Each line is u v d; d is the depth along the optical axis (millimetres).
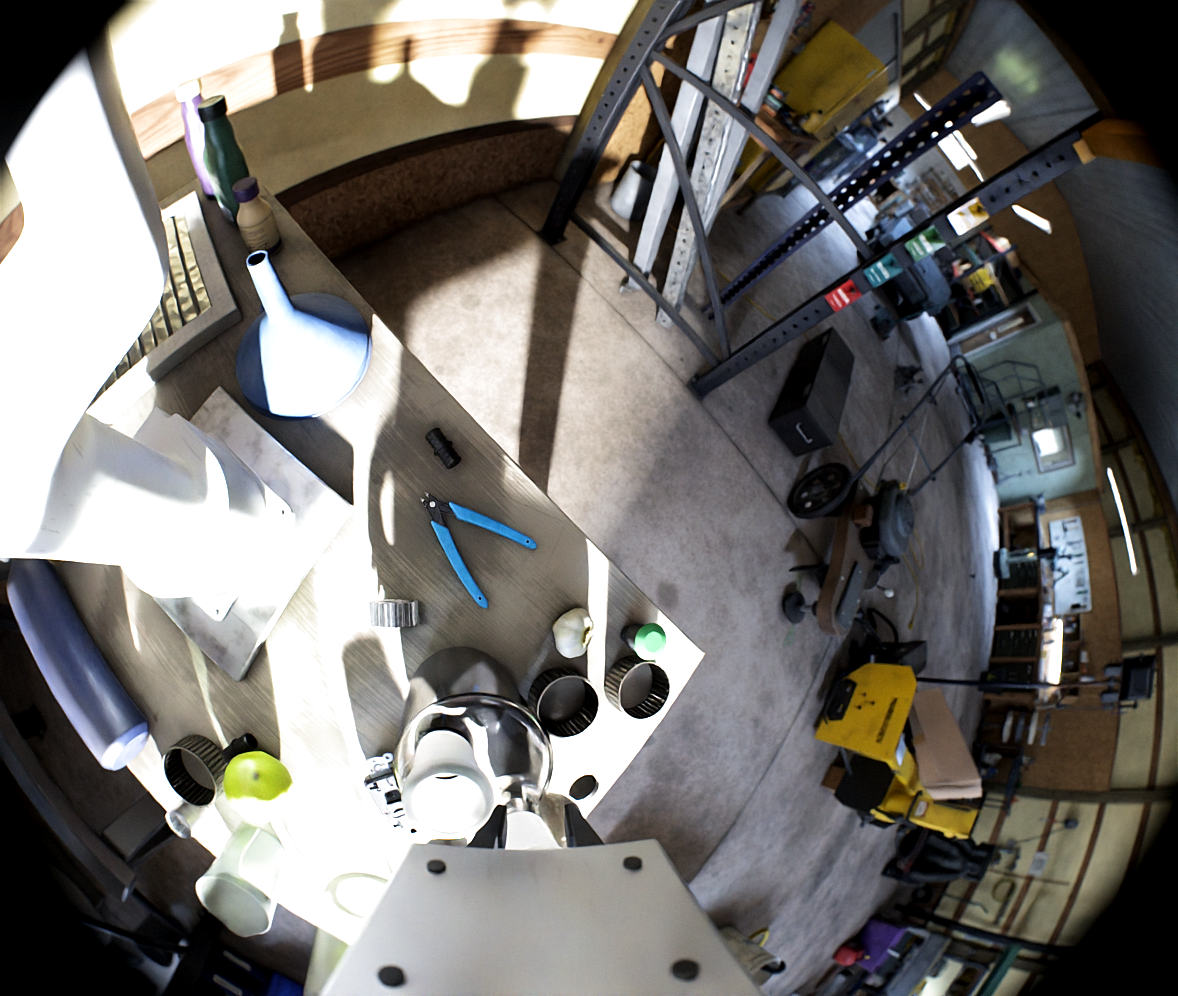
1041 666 2698
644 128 1437
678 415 1537
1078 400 2845
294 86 398
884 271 746
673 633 409
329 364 289
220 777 172
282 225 311
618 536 1302
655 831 1093
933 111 325
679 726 1234
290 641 255
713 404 1642
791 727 1459
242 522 210
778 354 1989
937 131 381
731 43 591
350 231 1008
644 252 1377
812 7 662
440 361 1174
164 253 71
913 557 2330
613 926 51
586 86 1077
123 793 349
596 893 64
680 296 1461
